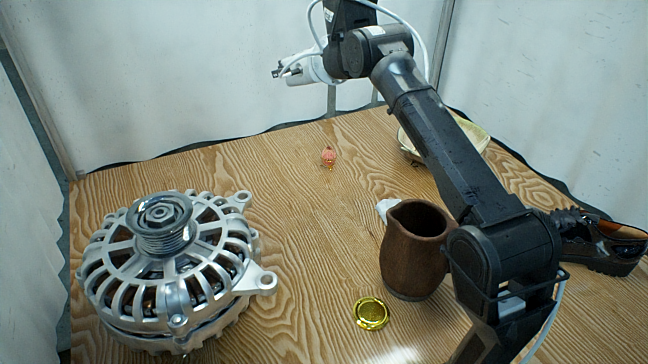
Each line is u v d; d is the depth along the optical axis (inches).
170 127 46.84
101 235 28.45
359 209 41.30
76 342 30.67
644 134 36.16
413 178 44.97
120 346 30.45
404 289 32.02
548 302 16.88
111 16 38.07
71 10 36.48
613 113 37.42
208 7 40.84
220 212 29.88
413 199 32.13
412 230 34.34
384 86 19.85
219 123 48.65
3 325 22.96
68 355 59.73
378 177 45.04
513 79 46.20
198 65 43.95
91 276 25.87
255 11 43.27
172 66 43.19
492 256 14.99
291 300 33.42
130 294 25.92
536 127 45.32
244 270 27.94
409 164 46.80
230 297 27.25
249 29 43.85
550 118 43.12
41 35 36.99
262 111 49.94
